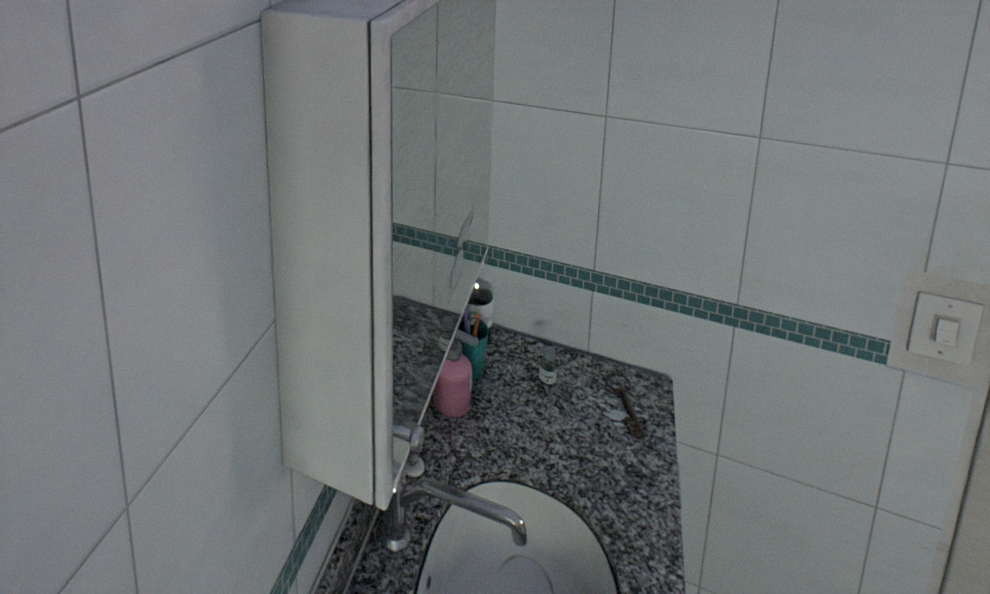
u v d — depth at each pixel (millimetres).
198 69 538
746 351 1199
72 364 435
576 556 1022
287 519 764
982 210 998
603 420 1169
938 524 1116
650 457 1095
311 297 666
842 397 1142
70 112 417
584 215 1283
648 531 975
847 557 1195
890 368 1099
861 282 1091
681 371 1261
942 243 1029
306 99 616
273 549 736
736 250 1170
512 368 1294
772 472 1224
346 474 696
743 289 1178
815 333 1139
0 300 379
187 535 575
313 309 668
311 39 599
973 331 1036
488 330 1266
